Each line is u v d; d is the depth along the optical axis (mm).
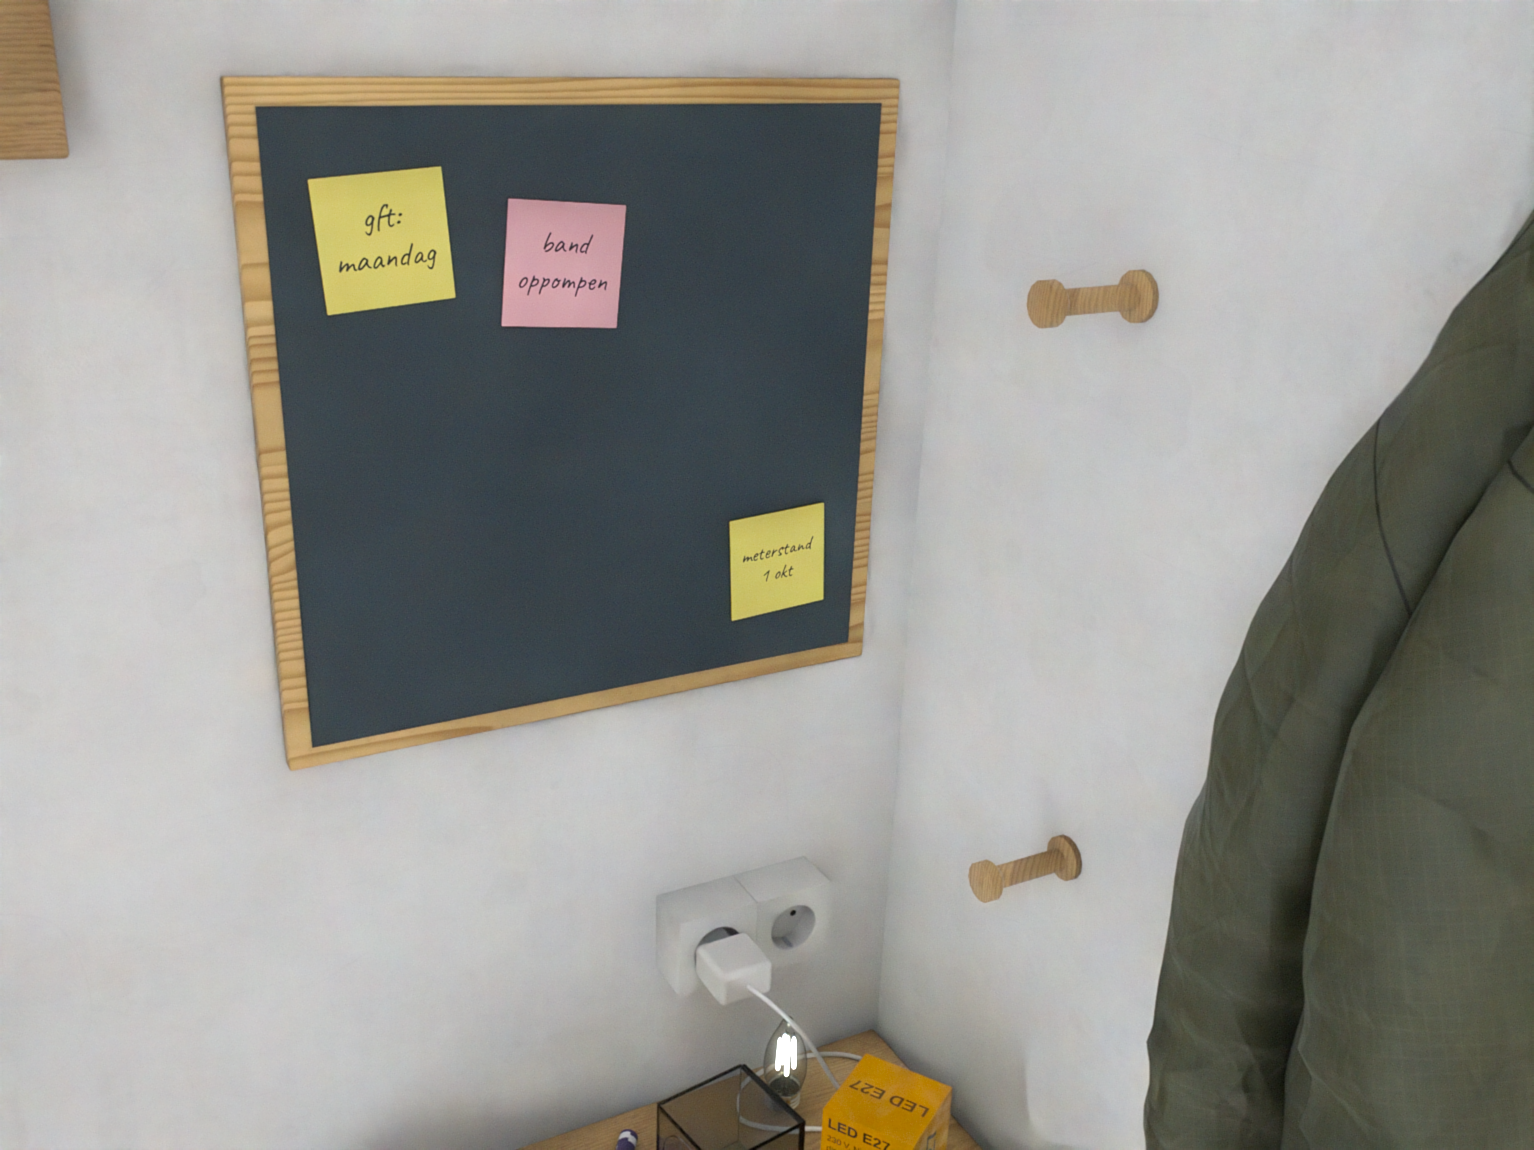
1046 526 993
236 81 788
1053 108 924
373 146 832
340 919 1012
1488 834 544
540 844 1069
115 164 787
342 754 954
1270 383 804
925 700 1158
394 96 829
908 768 1196
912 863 1212
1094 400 931
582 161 892
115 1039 963
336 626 920
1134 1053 994
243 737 933
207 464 864
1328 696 619
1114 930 993
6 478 815
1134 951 978
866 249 1008
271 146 806
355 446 886
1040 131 938
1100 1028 1023
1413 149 705
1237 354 821
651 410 973
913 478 1116
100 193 788
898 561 1137
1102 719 971
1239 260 810
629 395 961
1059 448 969
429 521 926
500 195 876
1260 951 689
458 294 884
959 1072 1197
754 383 1003
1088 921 1017
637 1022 1173
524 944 1093
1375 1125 585
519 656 990
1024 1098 1119
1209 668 877
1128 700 946
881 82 971
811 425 1037
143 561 866
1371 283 737
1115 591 941
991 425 1030
